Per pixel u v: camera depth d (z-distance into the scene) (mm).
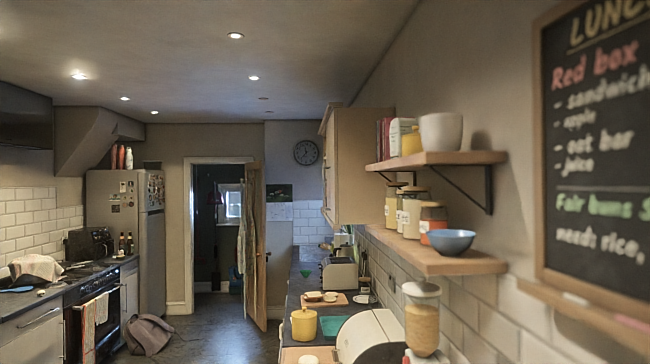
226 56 2288
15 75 2638
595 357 658
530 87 846
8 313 2304
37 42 2028
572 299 653
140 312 4173
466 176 1176
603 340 640
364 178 2015
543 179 778
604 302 619
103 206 4149
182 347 3856
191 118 4493
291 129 4646
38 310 2577
